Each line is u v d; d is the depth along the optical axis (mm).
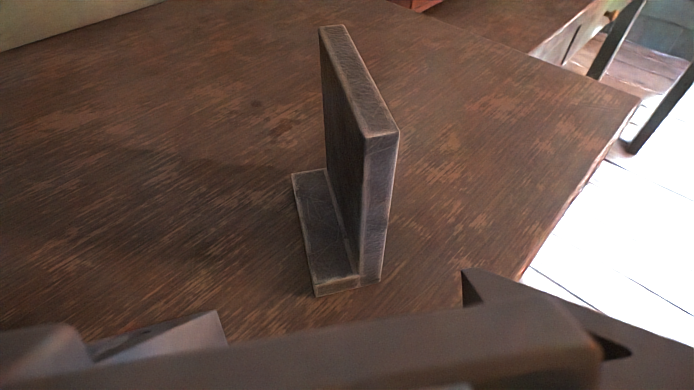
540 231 194
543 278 1236
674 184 1535
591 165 229
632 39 2316
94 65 293
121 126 244
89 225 191
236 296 167
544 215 202
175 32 332
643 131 1571
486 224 197
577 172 224
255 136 240
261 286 171
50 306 163
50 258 178
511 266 180
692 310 1171
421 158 229
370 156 108
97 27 335
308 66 298
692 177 1564
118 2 345
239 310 163
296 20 352
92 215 196
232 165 222
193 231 190
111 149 230
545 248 1314
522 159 231
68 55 302
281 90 275
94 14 336
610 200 1469
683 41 2149
